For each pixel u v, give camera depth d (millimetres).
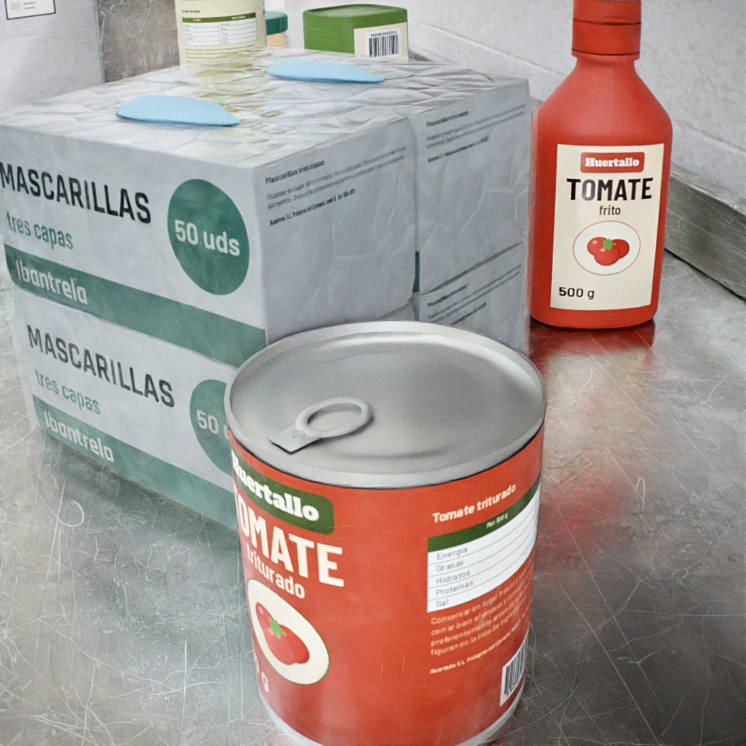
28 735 341
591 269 597
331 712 320
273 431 300
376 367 334
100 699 358
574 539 433
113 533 450
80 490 482
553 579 410
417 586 290
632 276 600
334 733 324
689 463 482
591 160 566
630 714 341
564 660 368
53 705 355
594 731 335
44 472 497
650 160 568
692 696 346
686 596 395
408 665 304
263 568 310
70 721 348
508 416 302
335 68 500
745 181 723
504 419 301
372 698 311
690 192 692
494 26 1108
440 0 1250
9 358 616
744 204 646
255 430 301
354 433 297
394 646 300
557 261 600
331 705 318
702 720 335
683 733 331
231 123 409
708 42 731
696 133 775
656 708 342
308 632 307
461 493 279
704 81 748
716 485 464
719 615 384
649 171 571
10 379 590
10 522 459
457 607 298
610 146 562
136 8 3442
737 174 731
